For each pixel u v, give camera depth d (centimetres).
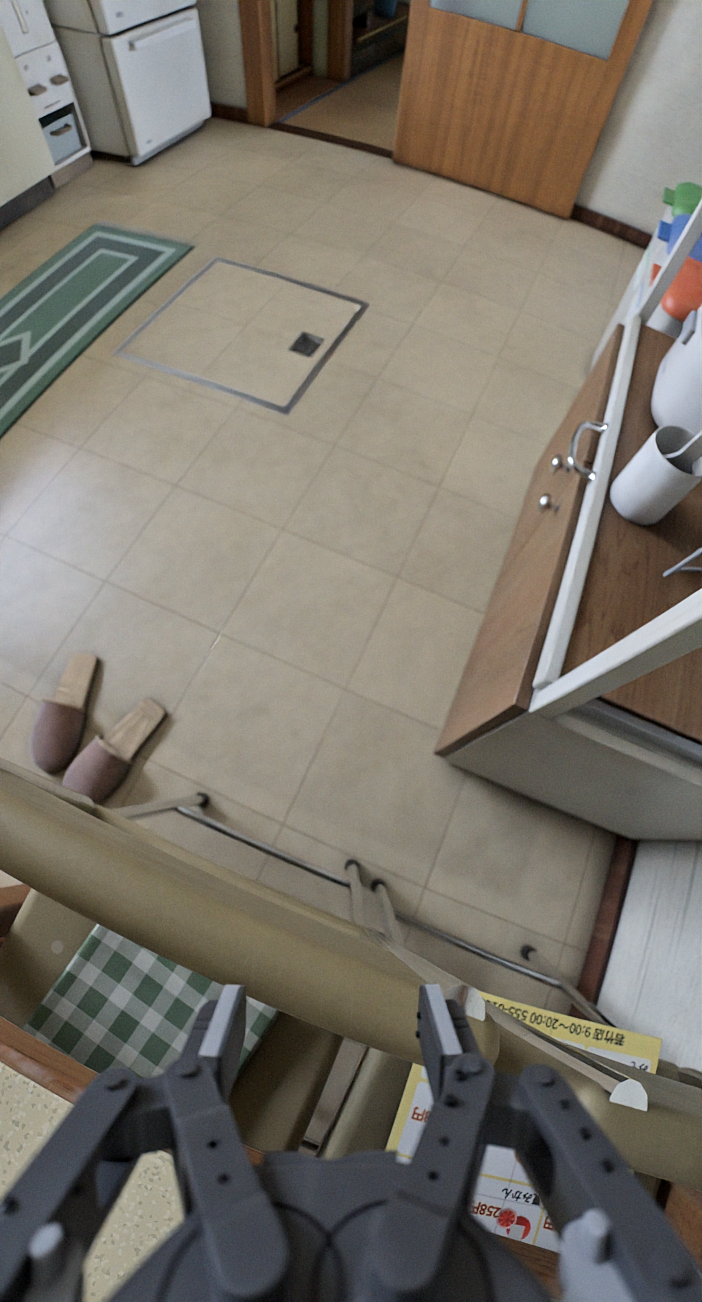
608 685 42.8
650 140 161.9
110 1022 41.2
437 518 127.1
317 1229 7.2
